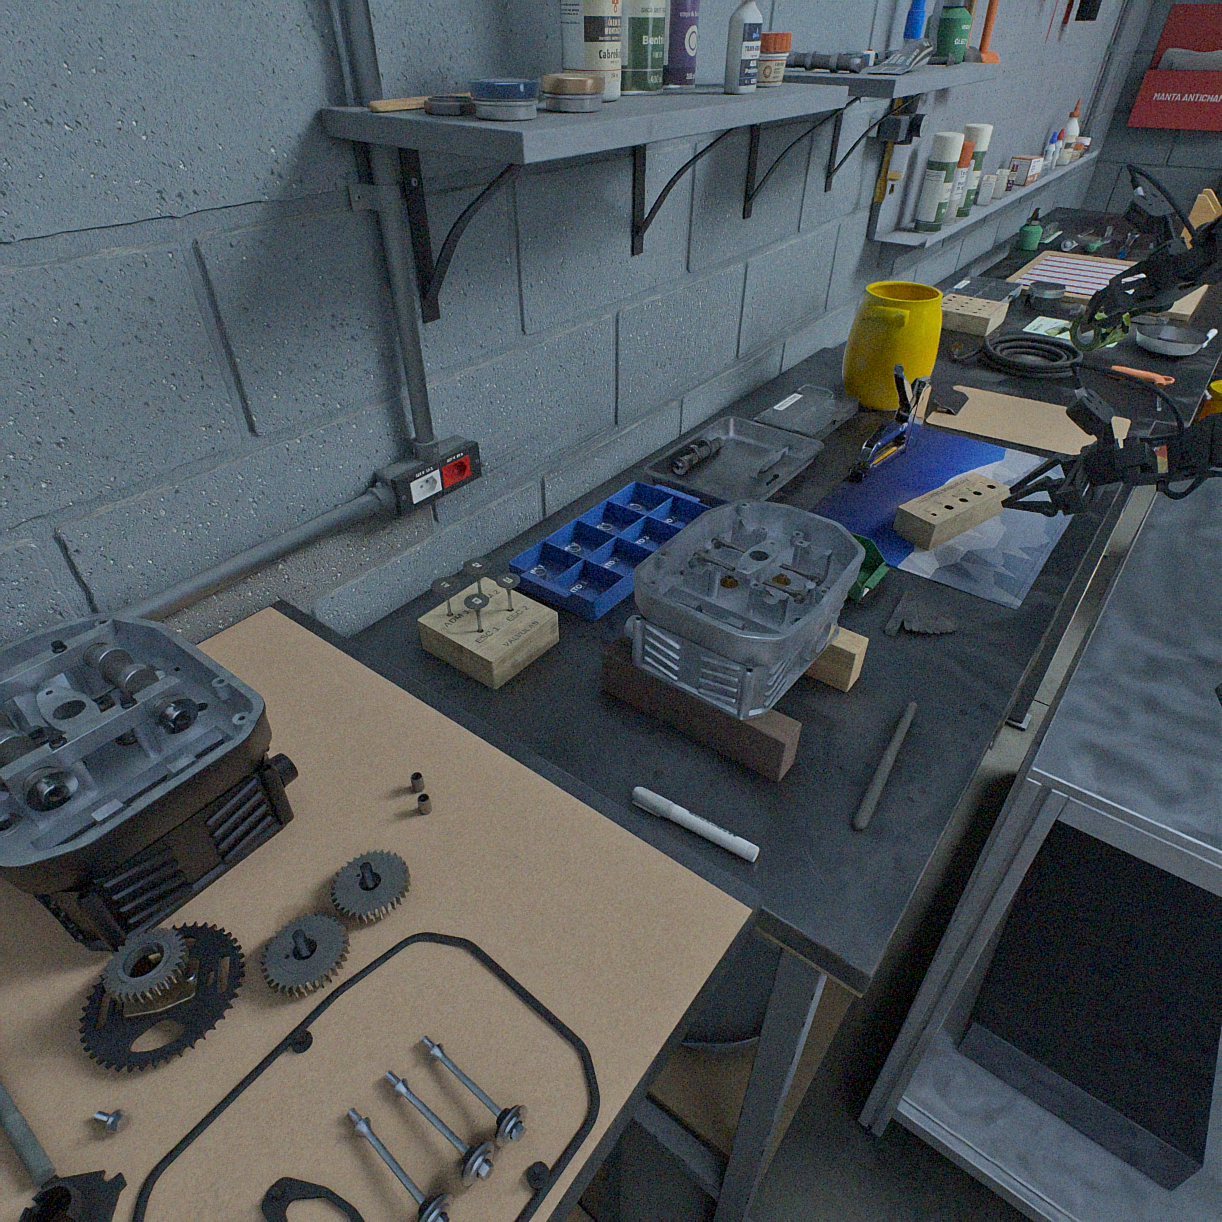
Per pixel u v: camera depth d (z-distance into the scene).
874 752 0.831
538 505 1.204
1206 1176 1.177
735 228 1.355
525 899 0.577
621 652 0.866
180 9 0.607
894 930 0.671
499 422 1.058
